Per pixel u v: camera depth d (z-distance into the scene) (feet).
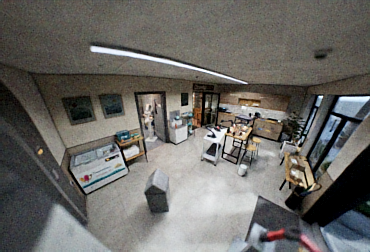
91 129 7.090
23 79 3.698
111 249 3.828
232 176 8.430
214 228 4.940
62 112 5.564
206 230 4.860
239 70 6.068
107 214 5.272
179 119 13.426
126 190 6.953
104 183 6.923
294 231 2.055
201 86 15.922
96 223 4.732
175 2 1.239
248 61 4.056
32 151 2.929
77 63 3.656
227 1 1.189
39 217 0.881
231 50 3.009
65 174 4.719
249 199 6.432
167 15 1.518
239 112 18.513
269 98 14.107
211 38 2.333
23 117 3.079
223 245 4.206
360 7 1.152
